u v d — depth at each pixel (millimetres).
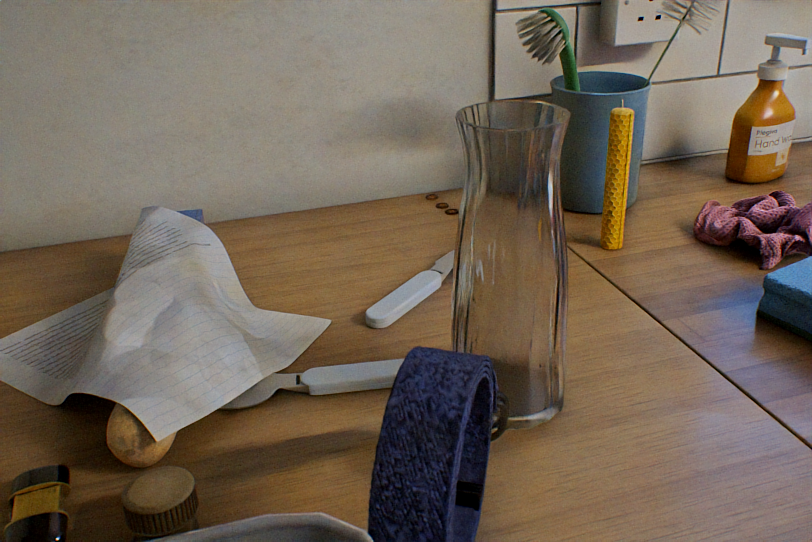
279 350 612
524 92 904
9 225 801
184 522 426
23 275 754
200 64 793
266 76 817
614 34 870
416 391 373
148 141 808
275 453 504
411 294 671
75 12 741
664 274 715
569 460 489
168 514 417
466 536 419
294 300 691
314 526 314
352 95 853
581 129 810
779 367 575
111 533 446
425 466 353
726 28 952
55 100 766
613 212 749
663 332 624
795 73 1010
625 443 502
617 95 786
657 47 934
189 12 770
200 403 515
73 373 580
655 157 997
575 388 558
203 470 491
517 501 458
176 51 781
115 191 819
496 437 493
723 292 681
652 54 935
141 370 503
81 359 594
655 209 856
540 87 908
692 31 939
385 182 908
